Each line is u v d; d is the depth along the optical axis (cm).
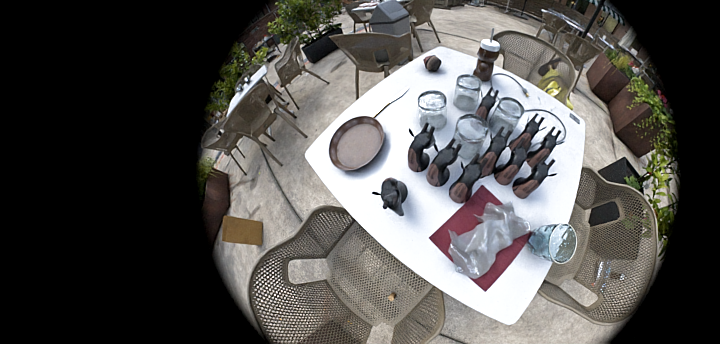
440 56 58.1
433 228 32.3
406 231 32.0
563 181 36.2
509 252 29.9
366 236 57.5
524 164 38.1
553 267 50.9
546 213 33.0
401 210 29.0
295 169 117.4
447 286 27.4
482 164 27.8
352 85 160.6
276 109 95.2
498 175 35.0
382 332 69.9
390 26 120.9
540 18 355.0
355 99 149.5
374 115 43.5
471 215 33.2
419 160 33.4
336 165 35.3
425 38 210.8
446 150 30.2
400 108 45.2
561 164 38.2
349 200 34.4
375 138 40.2
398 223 32.6
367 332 37.5
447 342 68.0
